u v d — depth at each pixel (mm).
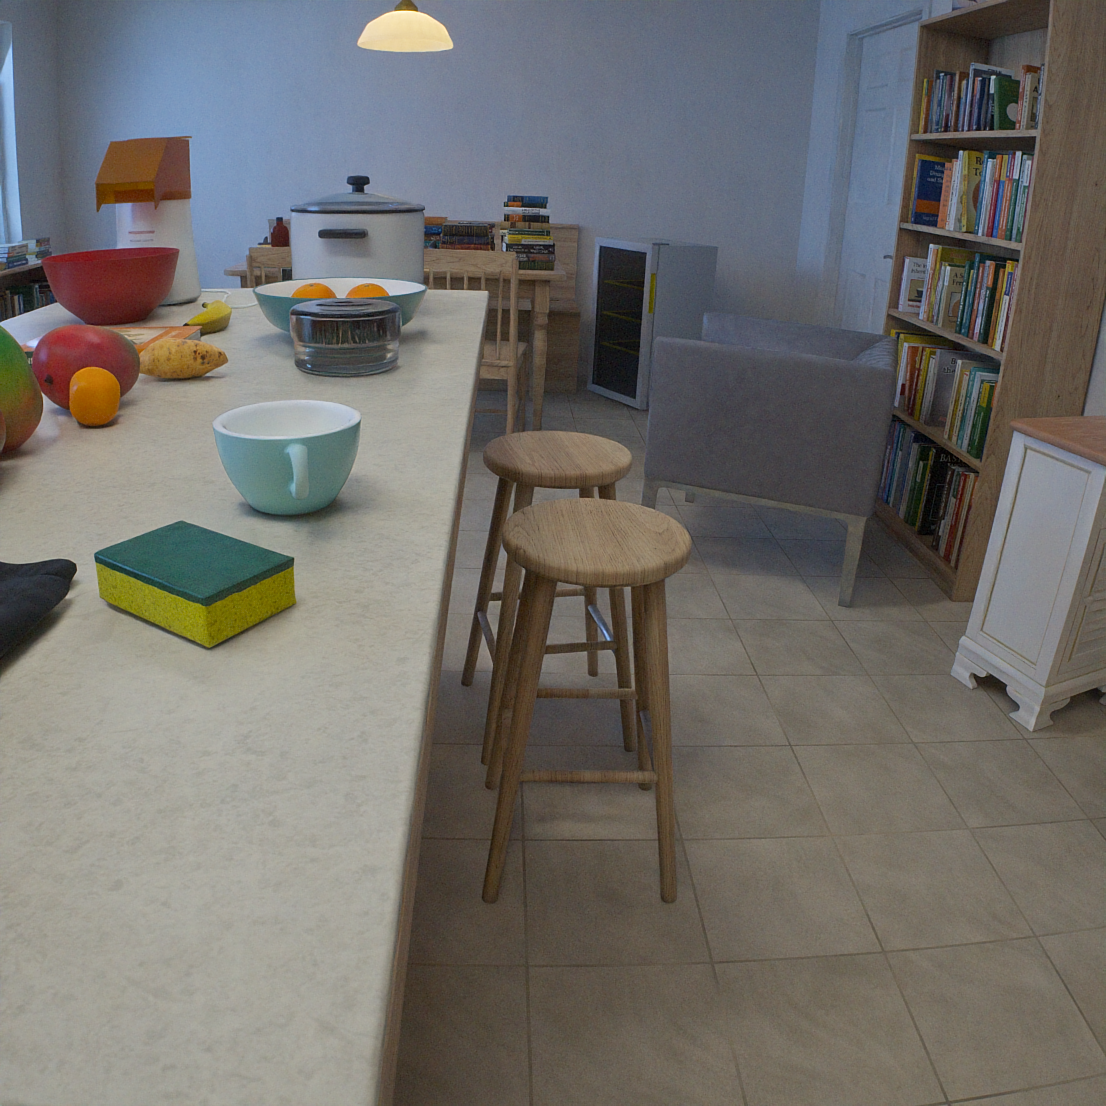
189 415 886
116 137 4651
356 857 328
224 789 359
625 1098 1149
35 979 258
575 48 4593
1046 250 2235
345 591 534
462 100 4689
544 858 1604
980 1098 1124
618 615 1817
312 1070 241
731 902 1512
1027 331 2329
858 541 2525
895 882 1556
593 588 2058
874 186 4131
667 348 2528
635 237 5038
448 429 865
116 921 287
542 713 2043
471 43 4562
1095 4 1954
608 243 4554
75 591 515
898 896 1523
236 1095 230
